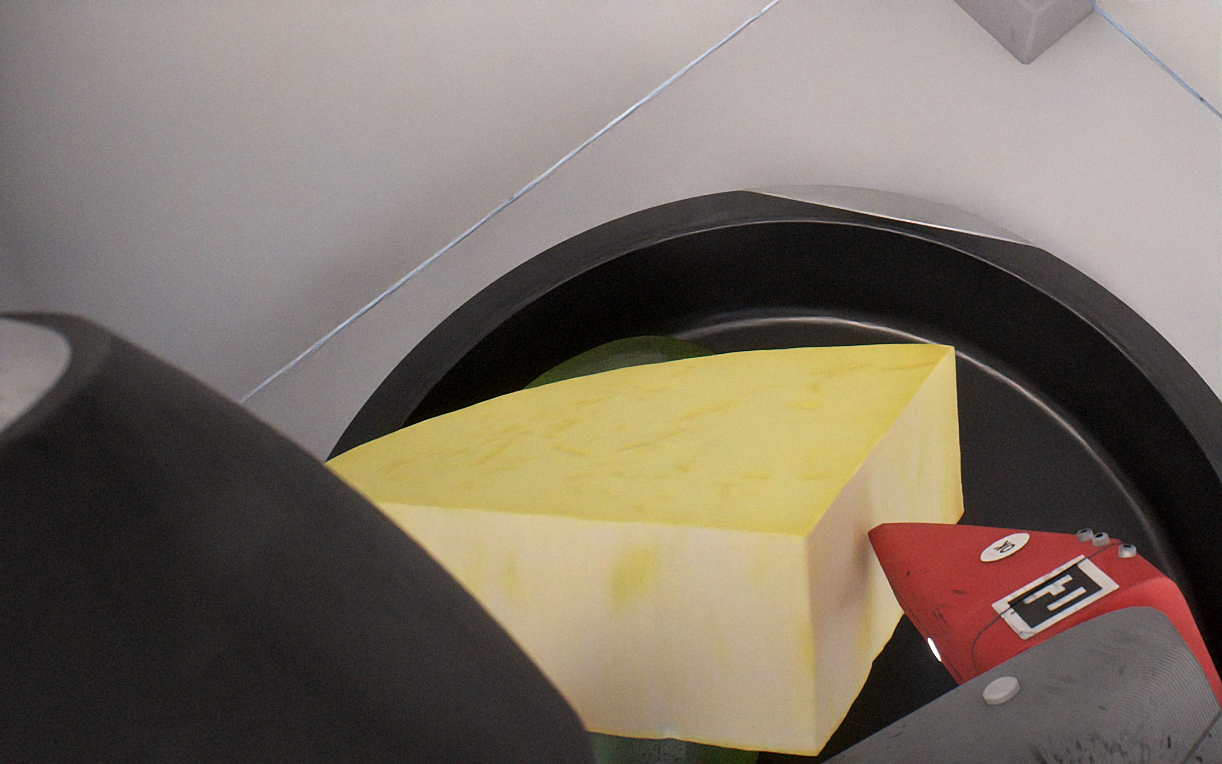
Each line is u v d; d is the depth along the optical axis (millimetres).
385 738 87
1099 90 661
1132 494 581
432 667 95
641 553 364
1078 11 665
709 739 365
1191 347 611
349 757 84
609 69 622
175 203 498
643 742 461
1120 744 267
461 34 543
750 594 358
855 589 383
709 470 389
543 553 371
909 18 675
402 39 523
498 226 628
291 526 96
